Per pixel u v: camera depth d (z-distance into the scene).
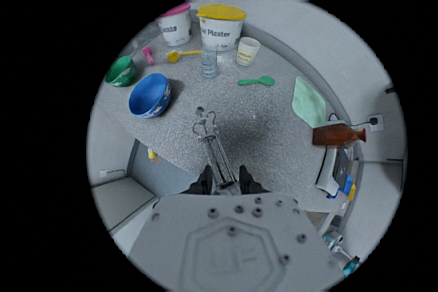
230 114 0.225
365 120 0.276
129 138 0.575
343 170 0.261
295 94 0.285
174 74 0.176
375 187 0.344
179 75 0.181
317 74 0.276
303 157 0.291
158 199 0.830
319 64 0.232
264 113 0.251
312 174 0.308
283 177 0.267
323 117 0.334
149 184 0.801
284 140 0.268
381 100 0.136
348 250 0.273
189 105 0.196
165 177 0.884
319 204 0.336
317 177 0.319
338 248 0.308
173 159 0.186
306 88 0.308
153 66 0.147
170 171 0.908
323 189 0.267
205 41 0.166
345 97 0.279
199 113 0.142
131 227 0.297
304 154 0.292
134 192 0.561
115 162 0.430
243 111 0.234
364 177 0.481
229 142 0.225
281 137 0.265
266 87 0.255
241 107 0.233
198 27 0.175
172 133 0.185
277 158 0.260
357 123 0.336
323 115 0.335
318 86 0.331
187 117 0.196
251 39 0.161
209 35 0.143
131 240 0.258
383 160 0.320
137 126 0.150
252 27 0.187
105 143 0.285
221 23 0.108
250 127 0.239
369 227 0.242
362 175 0.509
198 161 0.204
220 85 0.217
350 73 0.172
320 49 0.172
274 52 0.274
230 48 0.212
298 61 0.270
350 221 0.422
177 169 0.937
